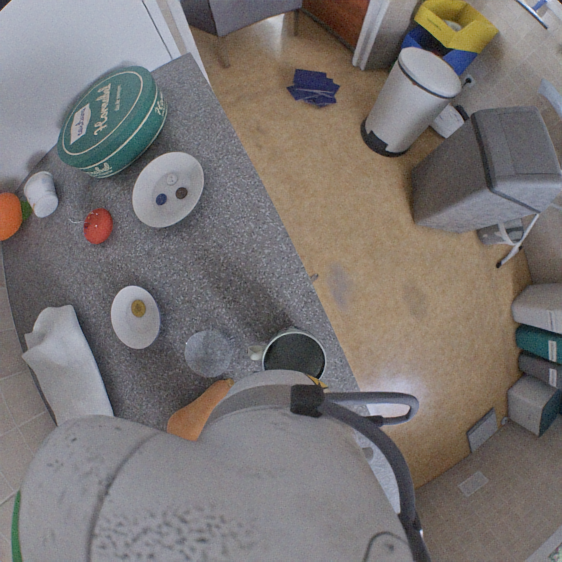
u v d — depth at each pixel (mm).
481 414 1223
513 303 1184
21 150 231
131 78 223
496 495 734
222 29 822
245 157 299
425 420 1220
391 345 1209
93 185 299
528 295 1099
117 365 304
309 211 1195
